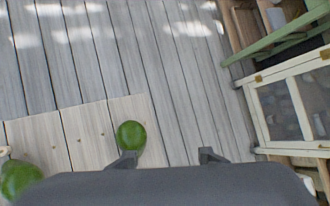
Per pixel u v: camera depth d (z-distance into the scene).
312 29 1.372
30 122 0.447
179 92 1.503
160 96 1.440
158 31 1.529
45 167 0.443
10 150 0.418
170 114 1.444
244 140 1.643
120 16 1.437
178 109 1.475
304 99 1.224
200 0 1.739
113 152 0.501
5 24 1.160
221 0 1.572
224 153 1.551
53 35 1.248
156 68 1.468
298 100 1.211
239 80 1.612
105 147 0.497
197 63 1.612
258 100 1.494
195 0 1.718
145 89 1.408
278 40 1.292
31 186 0.050
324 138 1.129
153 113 1.399
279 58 1.733
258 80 1.443
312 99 1.252
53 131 0.461
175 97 1.483
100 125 0.501
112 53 1.367
